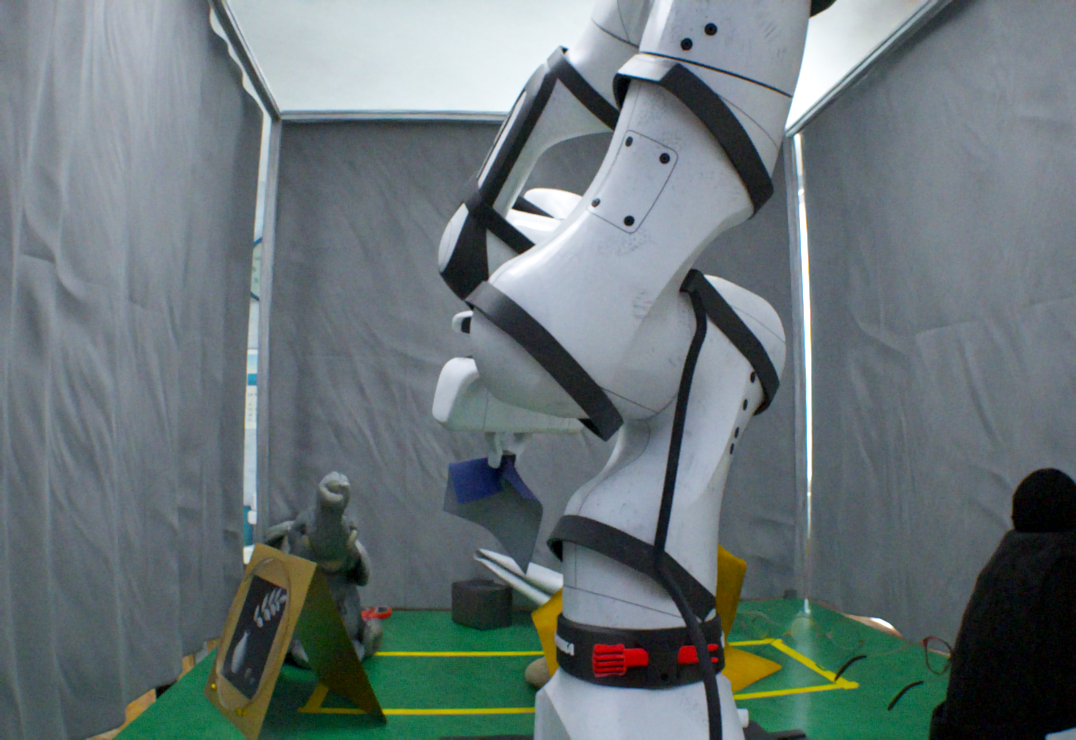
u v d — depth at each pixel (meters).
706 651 0.447
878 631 1.249
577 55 0.714
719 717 0.424
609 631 0.539
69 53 0.681
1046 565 0.624
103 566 0.782
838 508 1.486
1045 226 0.881
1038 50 0.867
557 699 0.558
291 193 1.559
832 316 1.522
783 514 1.604
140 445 0.942
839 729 0.814
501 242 0.810
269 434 1.514
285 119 1.523
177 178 1.030
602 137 1.621
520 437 1.000
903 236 1.245
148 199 0.952
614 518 0.548
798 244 1.611
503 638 1.295
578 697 0.535
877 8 1.695
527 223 0.832
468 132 1.595
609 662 0.508
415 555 1.529
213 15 1.731
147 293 0.963
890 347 1.312
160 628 0.951
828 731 0.811
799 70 0.517
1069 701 0.602
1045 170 0.876
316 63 2.036
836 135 1.476
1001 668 0.619
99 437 0.791
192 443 1.148
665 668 0.514
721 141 0.498
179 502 1.108
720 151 0.507
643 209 0.519
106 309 0.807
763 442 1.614
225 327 1.371
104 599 0.777
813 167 1.576
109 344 0.812
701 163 0.509
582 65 0.707
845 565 1.412
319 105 2.317
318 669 0.995
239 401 1.416
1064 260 0.857
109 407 0.811
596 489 0.573
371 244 1.566
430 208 1.578
